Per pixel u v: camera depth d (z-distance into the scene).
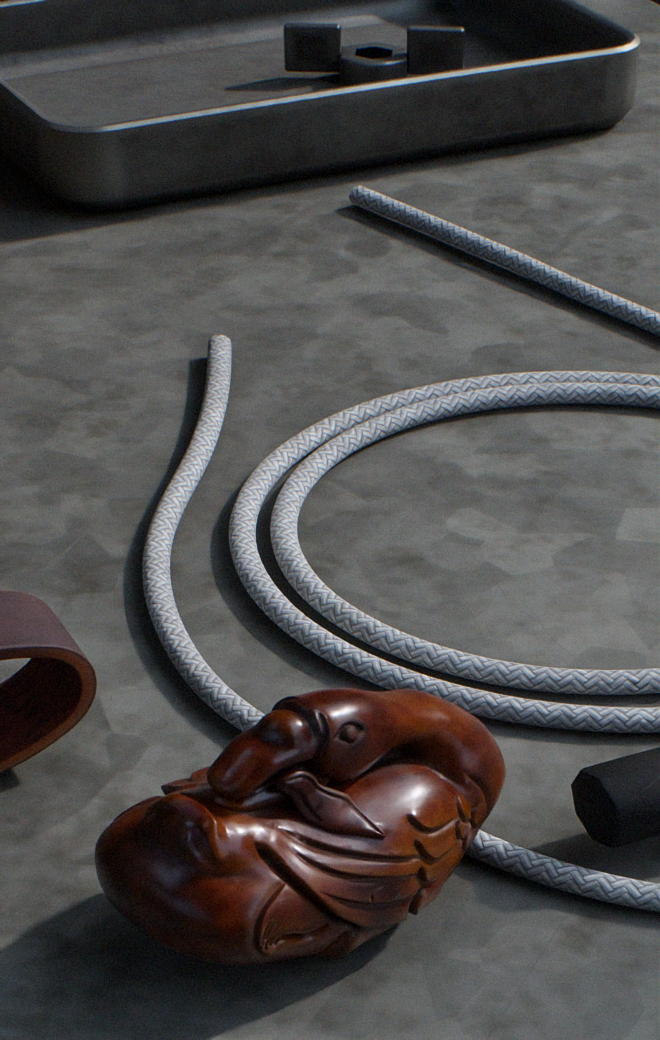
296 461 0.402
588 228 0.484
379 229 0.482
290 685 0.353
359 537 0.386
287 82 0.537
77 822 0.326
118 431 0.413
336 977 0.302
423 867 0.295
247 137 0.483
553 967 0.304
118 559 0.380
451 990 0.301
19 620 0.320
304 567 0.370
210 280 0.462
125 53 0.549
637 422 0.418
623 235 0.482
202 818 0.281
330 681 0.353
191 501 0.394
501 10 0.561
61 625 0.326
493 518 0.391
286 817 0.287
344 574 0.377
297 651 0.360
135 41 0.550
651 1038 0.294
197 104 0.525
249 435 0.412
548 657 0.359
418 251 0.474
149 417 0.417
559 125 0.517
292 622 0.359
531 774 0.336
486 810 0.304
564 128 0.519
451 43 0.529
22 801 0.330
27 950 0.305
